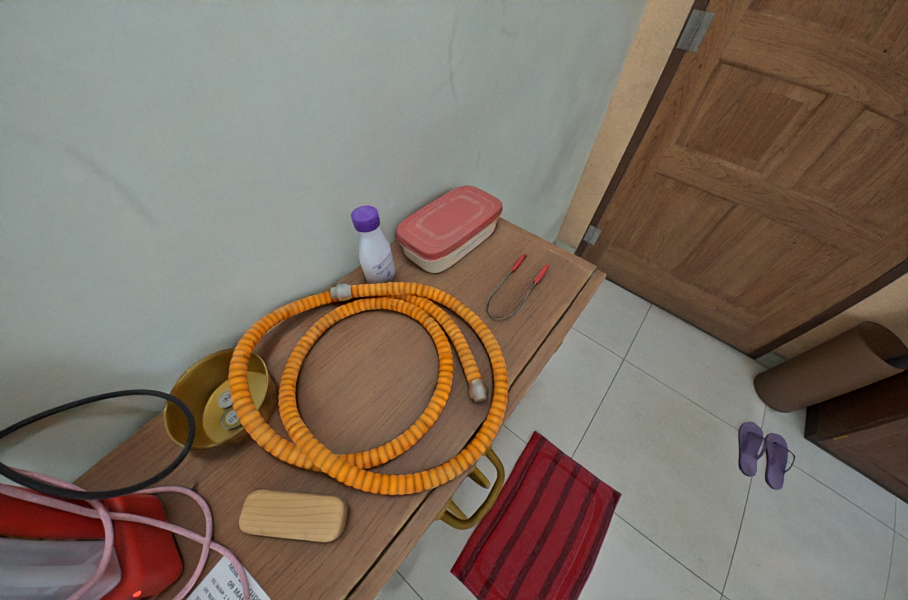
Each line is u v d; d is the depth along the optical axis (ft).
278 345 1.247
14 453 0.743
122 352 0.887
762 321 3.818
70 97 0.536
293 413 0.956
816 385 3.184
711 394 3.910
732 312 4.033
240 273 1.081
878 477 2.925
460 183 1.920
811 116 2.417
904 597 2.291
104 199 0.674
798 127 2.534
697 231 3.730
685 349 4.335
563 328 1.318
